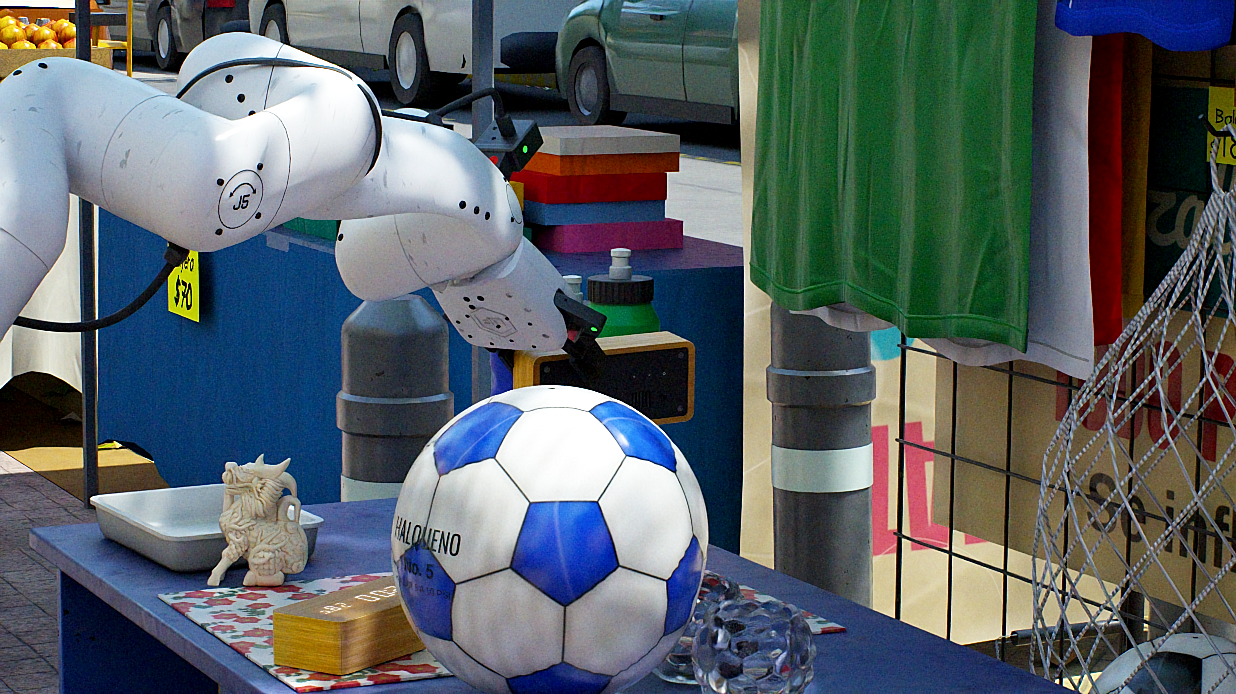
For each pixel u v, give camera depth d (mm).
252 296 5624
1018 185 2503
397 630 2176
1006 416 2885
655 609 1919
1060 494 2808
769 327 4825
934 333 2637
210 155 1800
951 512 2967
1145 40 2564
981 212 2556
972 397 2938
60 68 1851
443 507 1919
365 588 2232
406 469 3213
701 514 1965
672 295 4949
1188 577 2634
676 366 2445
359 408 3206
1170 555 2656
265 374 5587
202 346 5925
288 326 5449
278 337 5510
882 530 4976
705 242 5381
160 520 2659
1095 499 2731
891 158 2688
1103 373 2734
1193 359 2610
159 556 2495
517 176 5271
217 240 1826
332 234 5368
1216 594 2599
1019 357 2595
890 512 4982
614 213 5237
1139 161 2580
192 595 2383
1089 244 2566
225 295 5769
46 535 2628
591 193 5201
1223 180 2558
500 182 2140
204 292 5895
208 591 2398
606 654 1914
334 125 1880
